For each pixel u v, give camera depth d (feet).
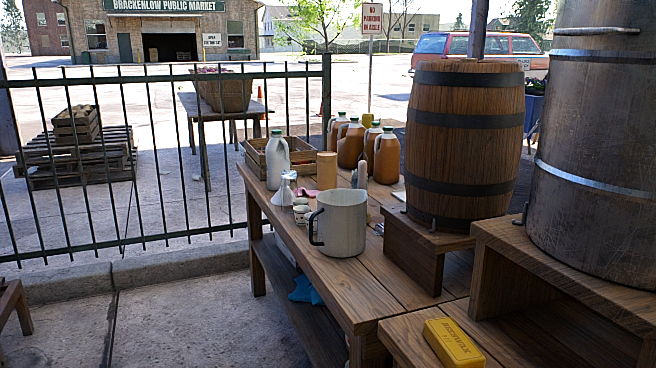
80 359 6.445
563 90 2.011
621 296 1.830
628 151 1.770
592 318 2.762
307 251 4.270
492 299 2.733
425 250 3.497
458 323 2.730
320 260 4.091
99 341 6.848
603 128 1.831
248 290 8.308
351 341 3.555
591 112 1.867
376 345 3.342
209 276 8.810
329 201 4.414
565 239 2.069
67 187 14.330
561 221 2.080
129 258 8.640
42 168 15.154
